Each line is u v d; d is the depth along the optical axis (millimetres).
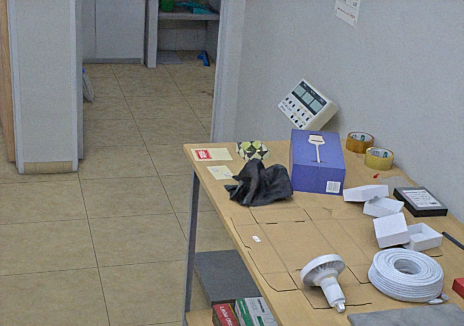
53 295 3038
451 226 2079
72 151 4064
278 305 1656
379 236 1914
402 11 2393
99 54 5919
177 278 3223
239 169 2313
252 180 2112
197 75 5934
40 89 3863
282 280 1745
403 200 2171
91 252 3361
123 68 5934
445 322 1544
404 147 2414
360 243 1940
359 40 2693
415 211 2104
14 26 3689
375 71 2584
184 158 4410
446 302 1727
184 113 5113
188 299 2726
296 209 2087
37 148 4000
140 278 3200
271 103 3641
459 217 2135
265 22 3676
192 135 4755
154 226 3626
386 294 1722
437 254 1922
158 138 4661
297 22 3266
